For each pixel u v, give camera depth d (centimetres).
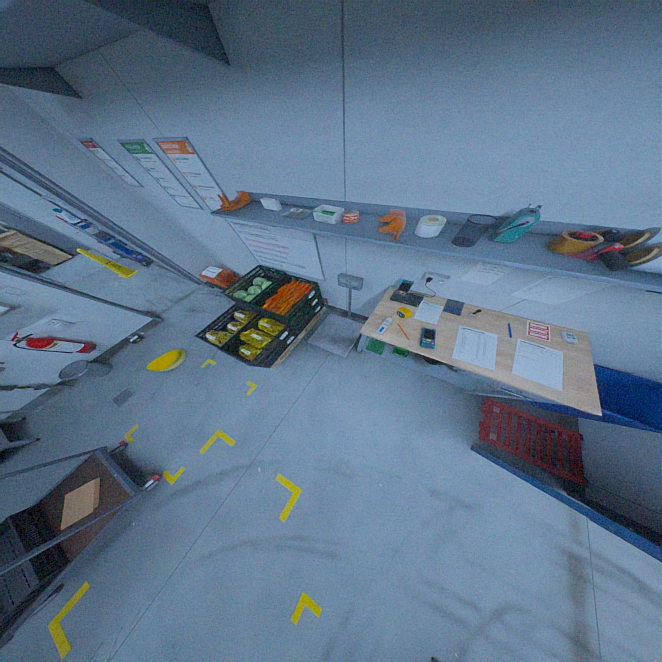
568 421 133.1
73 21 44.7
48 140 118.0
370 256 106.9
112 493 117.8
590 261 50.6
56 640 96.6
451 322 102.4
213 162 90.6
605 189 46.5
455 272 91.7
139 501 128.4
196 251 229.4
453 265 88.2
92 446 152.5
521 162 48.1
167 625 96.7
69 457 120.4
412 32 37.7
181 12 42.8
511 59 36.0
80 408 173.5
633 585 92.6
